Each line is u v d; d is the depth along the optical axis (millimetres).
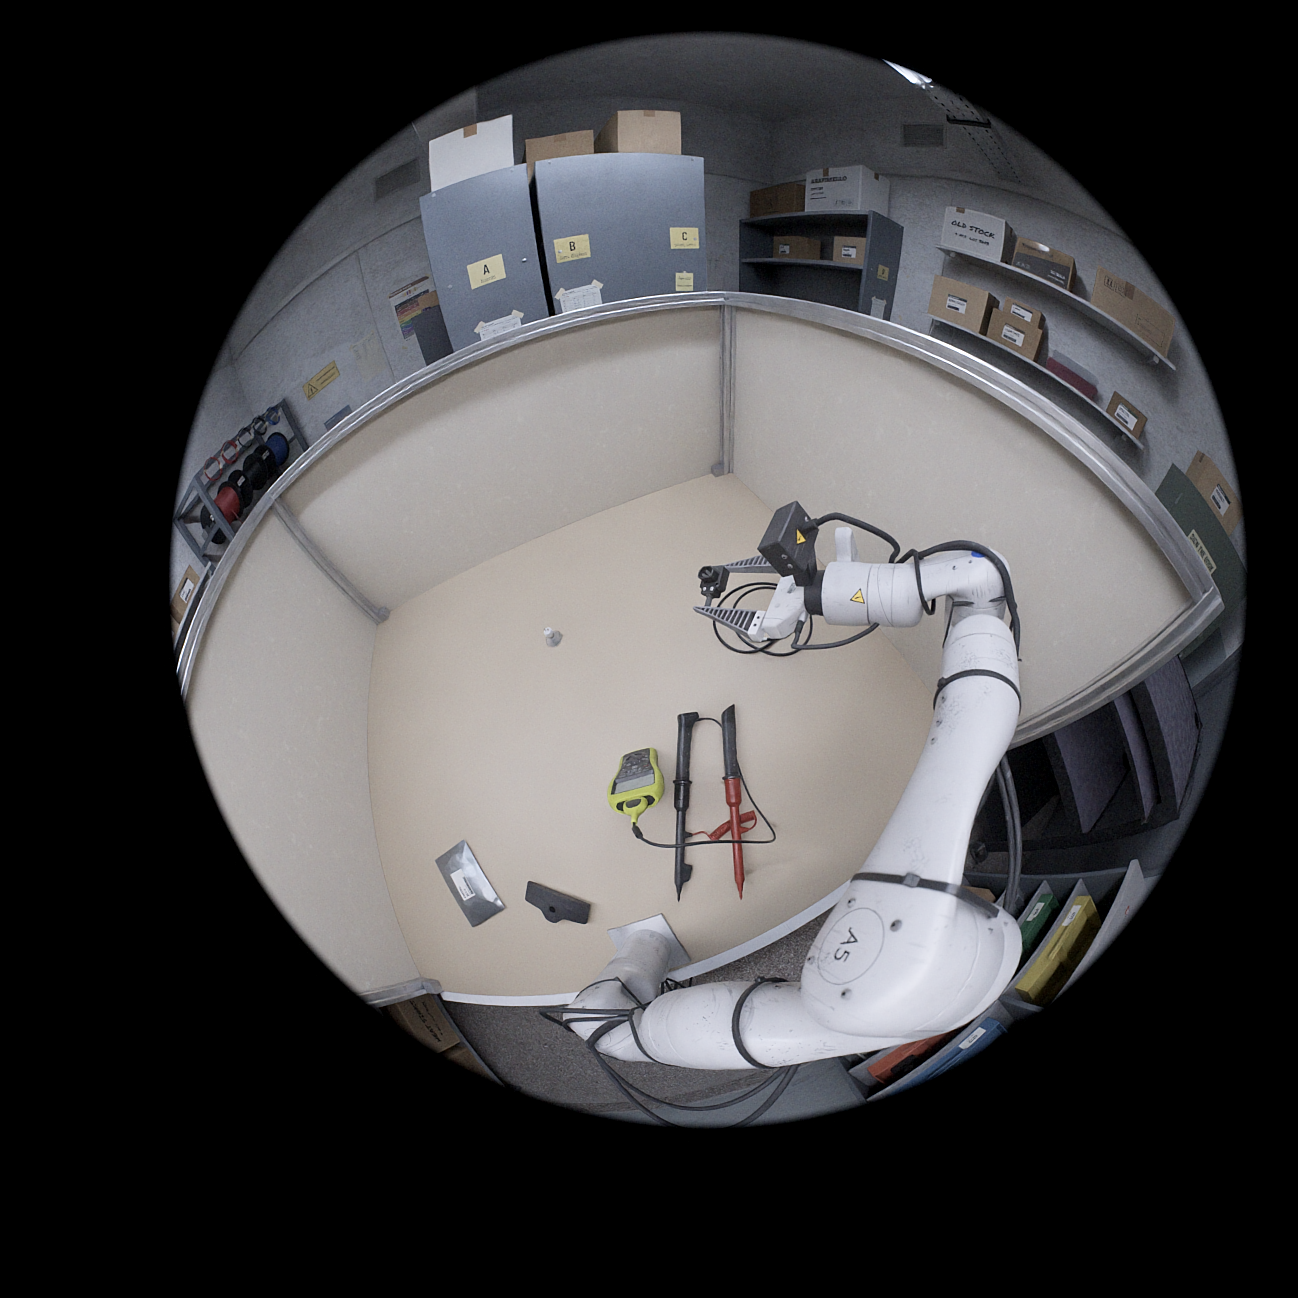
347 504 547
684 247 804
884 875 97
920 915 64
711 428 1099
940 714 169
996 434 344
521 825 503
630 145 439
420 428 586
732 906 420
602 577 933
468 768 568
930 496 521
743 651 770
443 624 826
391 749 552
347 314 643
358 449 489
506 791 548
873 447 603
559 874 445
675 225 719
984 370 289
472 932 300
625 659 770
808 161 950
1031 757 865
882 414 541
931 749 151
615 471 1040
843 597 323
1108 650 230
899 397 486
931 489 512
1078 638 288
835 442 700
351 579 677
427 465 664
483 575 952
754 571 475
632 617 846
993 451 362
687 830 526
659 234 728
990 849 682
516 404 712
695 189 616
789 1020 69
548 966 290
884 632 789
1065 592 304
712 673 746
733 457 1196
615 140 408
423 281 881
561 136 322
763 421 924
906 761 579
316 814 222
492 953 277
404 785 499
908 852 99
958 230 612
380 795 458
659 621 837
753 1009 86
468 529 878
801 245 1411
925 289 1137
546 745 628
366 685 648
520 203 427
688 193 623
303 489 405
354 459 495
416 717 628
